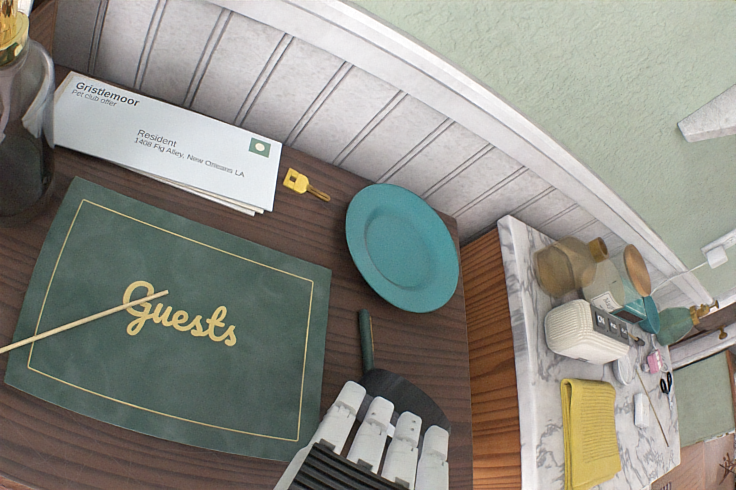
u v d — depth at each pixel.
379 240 0.439
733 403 1.384
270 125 0.437
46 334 0.203
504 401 0.458
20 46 0.131
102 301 0.241
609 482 0.438
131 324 0.248
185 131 0.353
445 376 0.419
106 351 0.229
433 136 0.452
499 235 0.535
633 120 0.400
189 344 0.268
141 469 0.222
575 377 0.476
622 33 0.303
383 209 0.457
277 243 0.372
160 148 0.330
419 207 0.484
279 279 0.334
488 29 0.325
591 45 0.323
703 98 0.347
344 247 0.415
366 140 0.460
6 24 0.117
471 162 0.488
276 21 0.311
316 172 0.436
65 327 0.214
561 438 0.412
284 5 0.297
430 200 0.557
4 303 0.204
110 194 0.273
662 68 0.327
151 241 0.281
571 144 0.448
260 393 0.284
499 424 0.451
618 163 0.469
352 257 0.392
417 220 0.479
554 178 0.489
